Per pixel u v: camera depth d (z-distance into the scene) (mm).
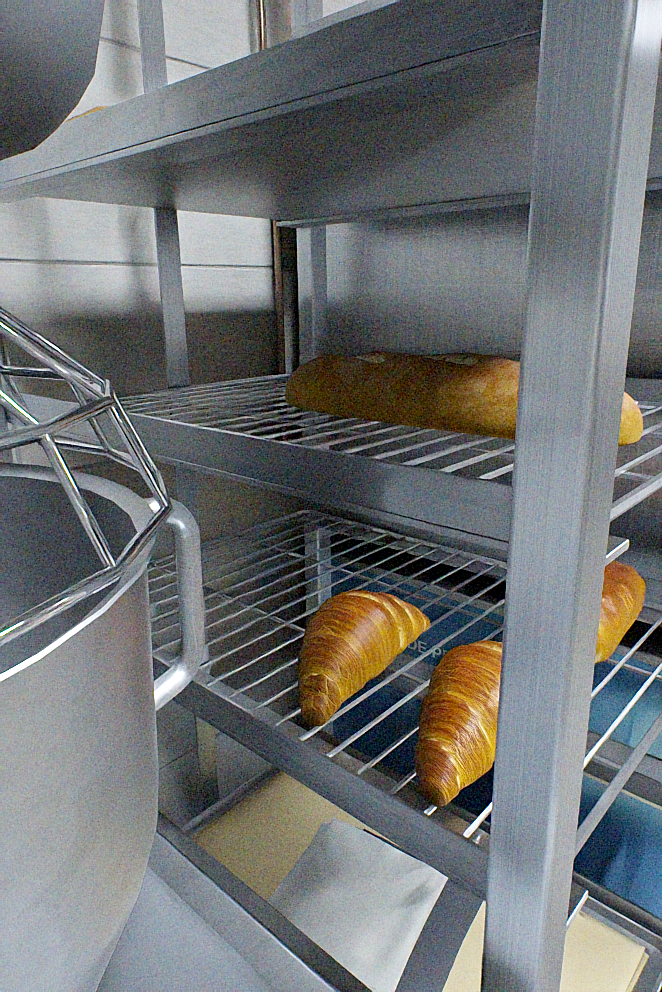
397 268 738
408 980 571
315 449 306
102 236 671
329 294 811
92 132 369
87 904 148
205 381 796
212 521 842
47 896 134
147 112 334
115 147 358
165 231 618
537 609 217
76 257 655
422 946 598
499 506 248
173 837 542
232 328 813
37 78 113
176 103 319
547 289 193
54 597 118
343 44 250
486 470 717
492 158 394
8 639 108
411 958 588
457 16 219
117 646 153
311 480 312
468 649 394
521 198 536
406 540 715
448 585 798
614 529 637
